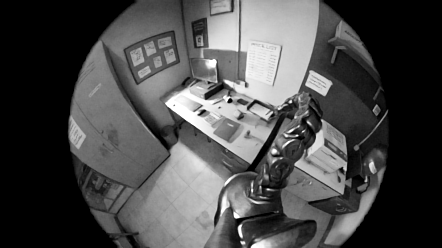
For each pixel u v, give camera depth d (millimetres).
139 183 1045
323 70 474
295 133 294
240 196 507
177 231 790
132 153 846
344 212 433
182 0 455
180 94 1270
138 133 851
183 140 1691
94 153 366
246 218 447
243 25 591
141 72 827
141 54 683
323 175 598
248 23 554
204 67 990
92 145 340
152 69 935
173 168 1374
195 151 1566
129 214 735
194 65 1053
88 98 215
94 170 360
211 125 898
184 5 534
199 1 463
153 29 576
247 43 723
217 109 1046
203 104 1104
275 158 316
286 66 678
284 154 297
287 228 183
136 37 482
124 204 816
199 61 963
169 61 1065
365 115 319
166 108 1480
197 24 756
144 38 577
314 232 140
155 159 1212
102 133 445
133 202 904
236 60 915
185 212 989
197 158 1493
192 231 825
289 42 508
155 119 1388
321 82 547
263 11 396
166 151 1353
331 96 545
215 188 1225
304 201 1000
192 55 1215
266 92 998
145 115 1198
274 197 386
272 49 636
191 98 1190
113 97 461
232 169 1227
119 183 725
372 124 263
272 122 933
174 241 672
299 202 1008
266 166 360
